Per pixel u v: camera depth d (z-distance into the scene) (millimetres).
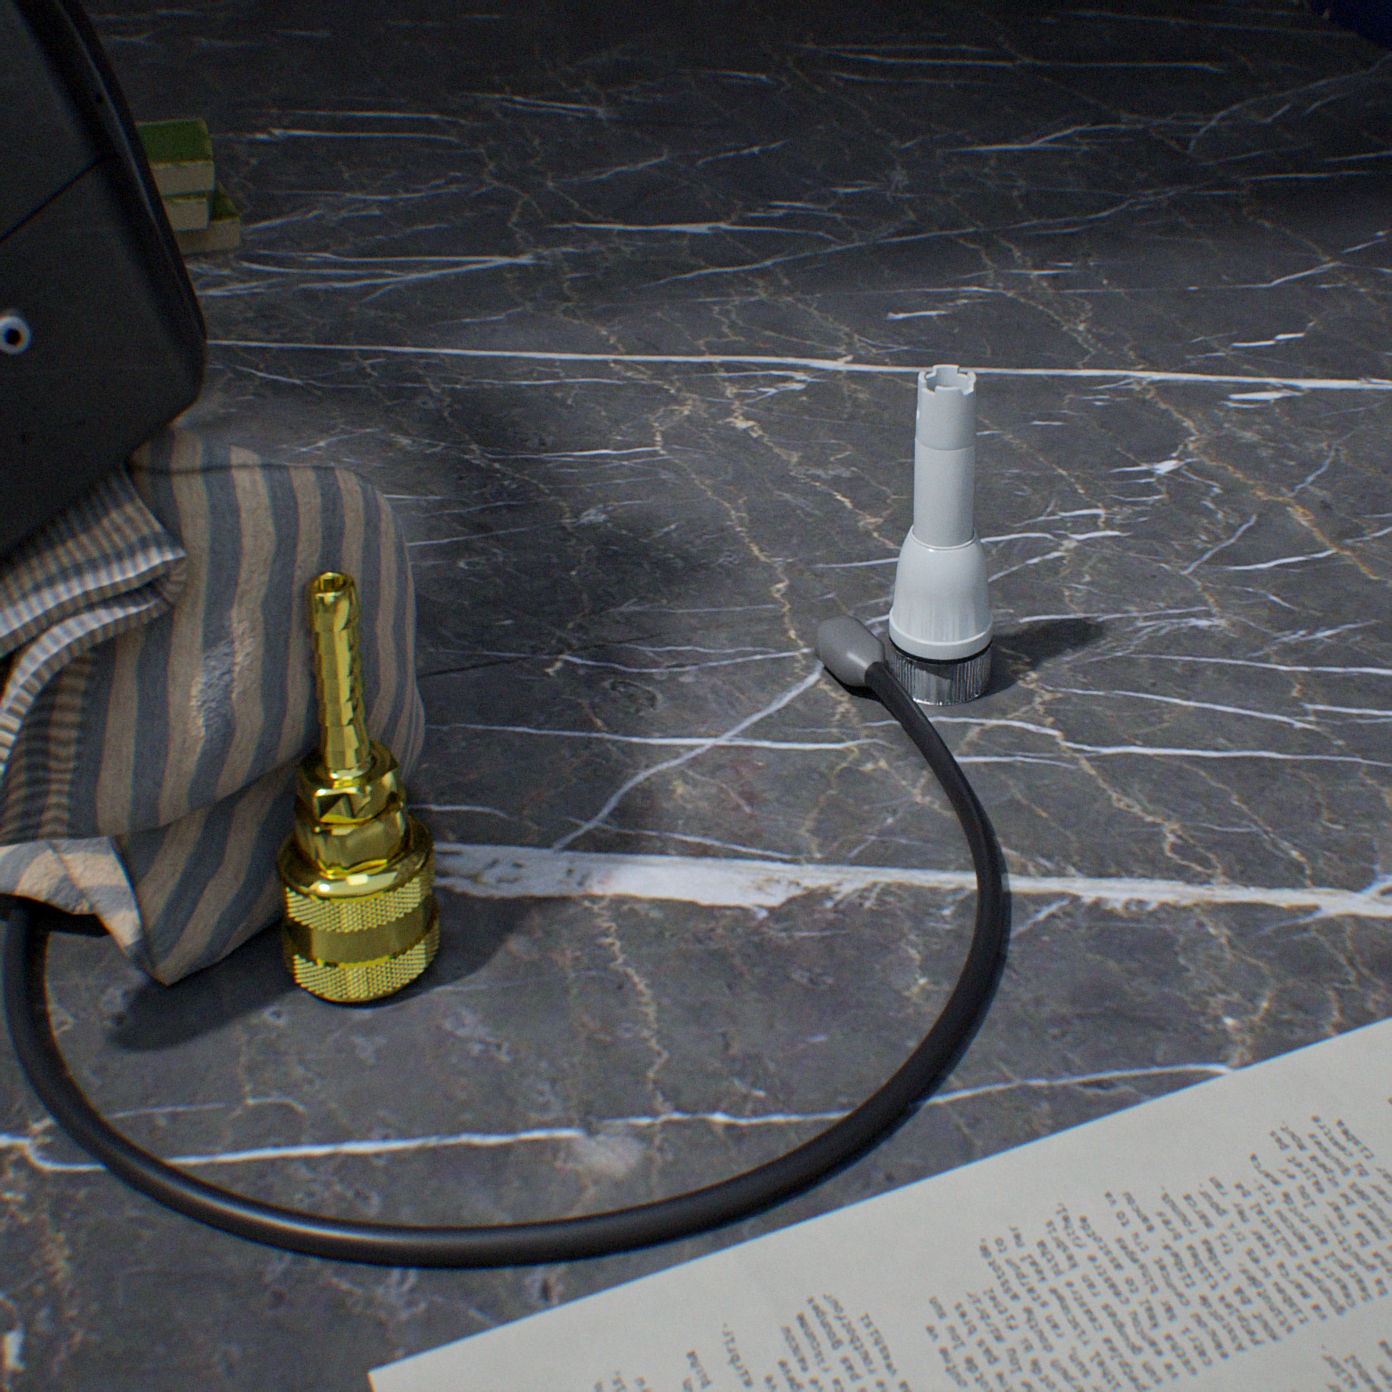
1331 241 838
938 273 811
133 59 1050
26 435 401
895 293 794
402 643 468
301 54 1057
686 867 499
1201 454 680
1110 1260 396
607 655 579
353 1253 395
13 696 408
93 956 472
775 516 646
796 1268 395
